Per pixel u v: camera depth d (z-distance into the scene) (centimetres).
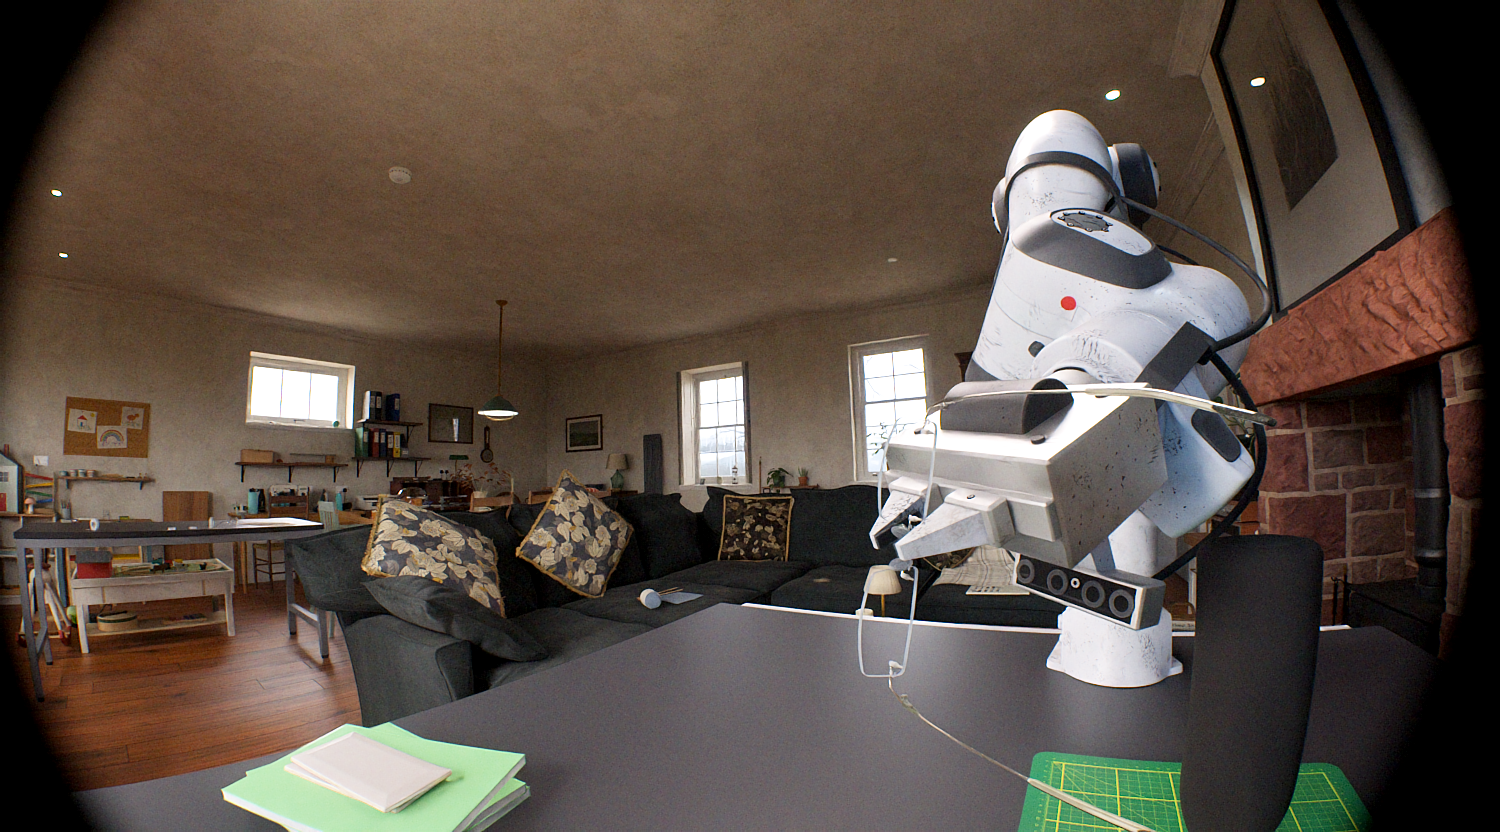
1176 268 29.2
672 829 38.2
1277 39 101.9
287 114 195.7
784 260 425.5
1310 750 31.4
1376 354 81.1
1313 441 138.1
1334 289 96.3
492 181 284.4
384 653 157.9
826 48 196.1
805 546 354.8
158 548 363.0
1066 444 18.7
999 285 35.8
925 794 41.0
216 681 203.4
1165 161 254.9
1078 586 26.4
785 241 388.9
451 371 674.3
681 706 62.8
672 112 236.7
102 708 142.0
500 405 470.7
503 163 267.7
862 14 176.7
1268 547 20.9
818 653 80.7
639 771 47.4
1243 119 141.5
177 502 377.1
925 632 87.6
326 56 168.1
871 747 50.4
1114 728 46.5
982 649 76.4
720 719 58.9
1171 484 23.5
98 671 174.0
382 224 318.0
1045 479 18.5
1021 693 59.0
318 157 234.1
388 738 45.6
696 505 657.7
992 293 38.3
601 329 609.2
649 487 681.8
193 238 284.5
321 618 263.3
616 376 742.5
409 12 157.2
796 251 407.8
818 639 87.8
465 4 159.2
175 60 139.5
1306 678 18.7
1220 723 21.2
